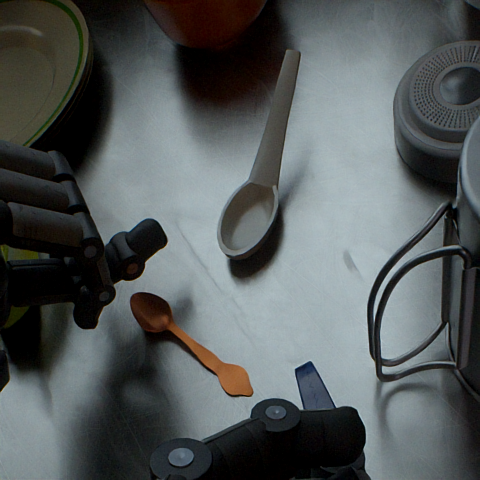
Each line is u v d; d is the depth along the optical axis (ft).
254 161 1.426
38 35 1.801
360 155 1.450
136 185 1.557
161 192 1.530
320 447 0.593
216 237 1.435
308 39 1.653
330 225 1.384
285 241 1.390
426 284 1.272
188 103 1.644
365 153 1.450
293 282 1.340
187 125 1.610
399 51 1.566
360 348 1.242
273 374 1.257
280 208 1.433
